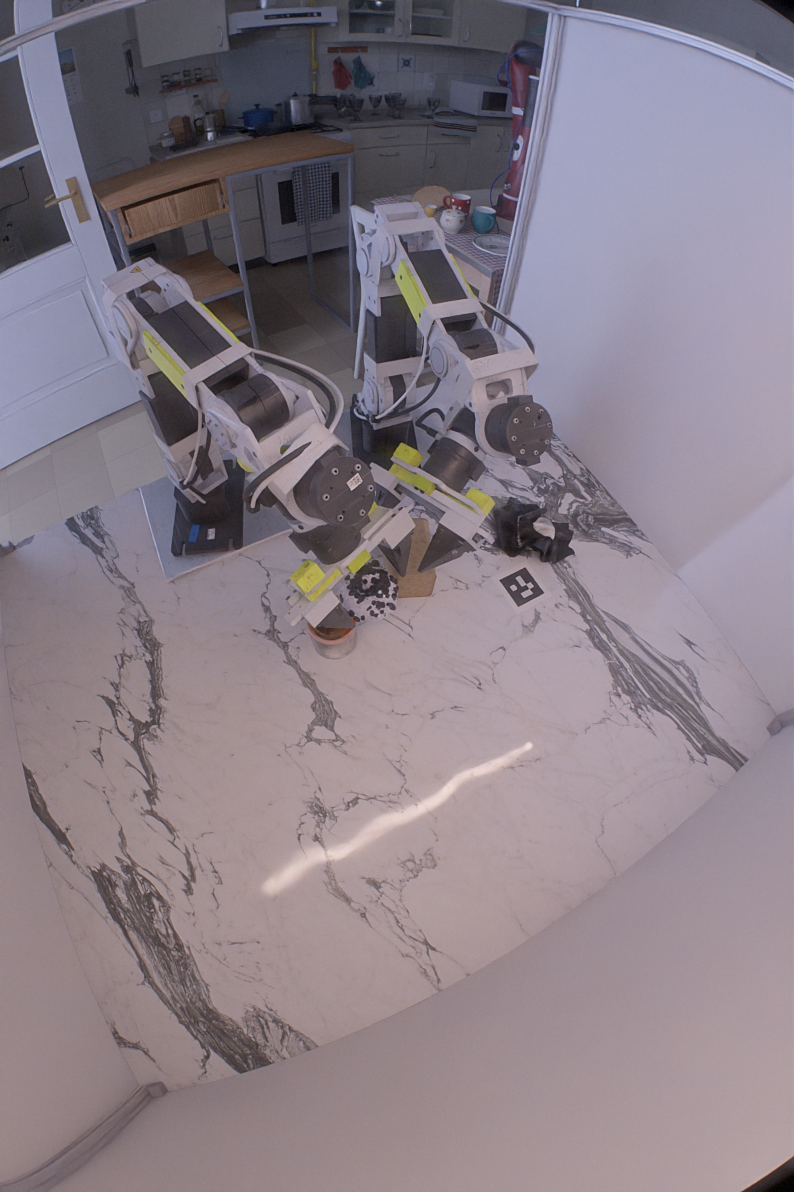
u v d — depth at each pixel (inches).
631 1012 10.28
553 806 24.42
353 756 25.84
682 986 9.95
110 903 21.35
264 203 93.18
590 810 24.23
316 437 15.59
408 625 29.69
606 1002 11.64
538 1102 8.20
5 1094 8.49
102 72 60.33
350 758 25.78
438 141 96.68
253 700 27.28
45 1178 5.33
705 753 25.49
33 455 77.63
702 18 48.70
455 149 100.38
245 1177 7.76
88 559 31.84
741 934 10.36
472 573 31.53
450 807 24.51
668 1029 8.41
